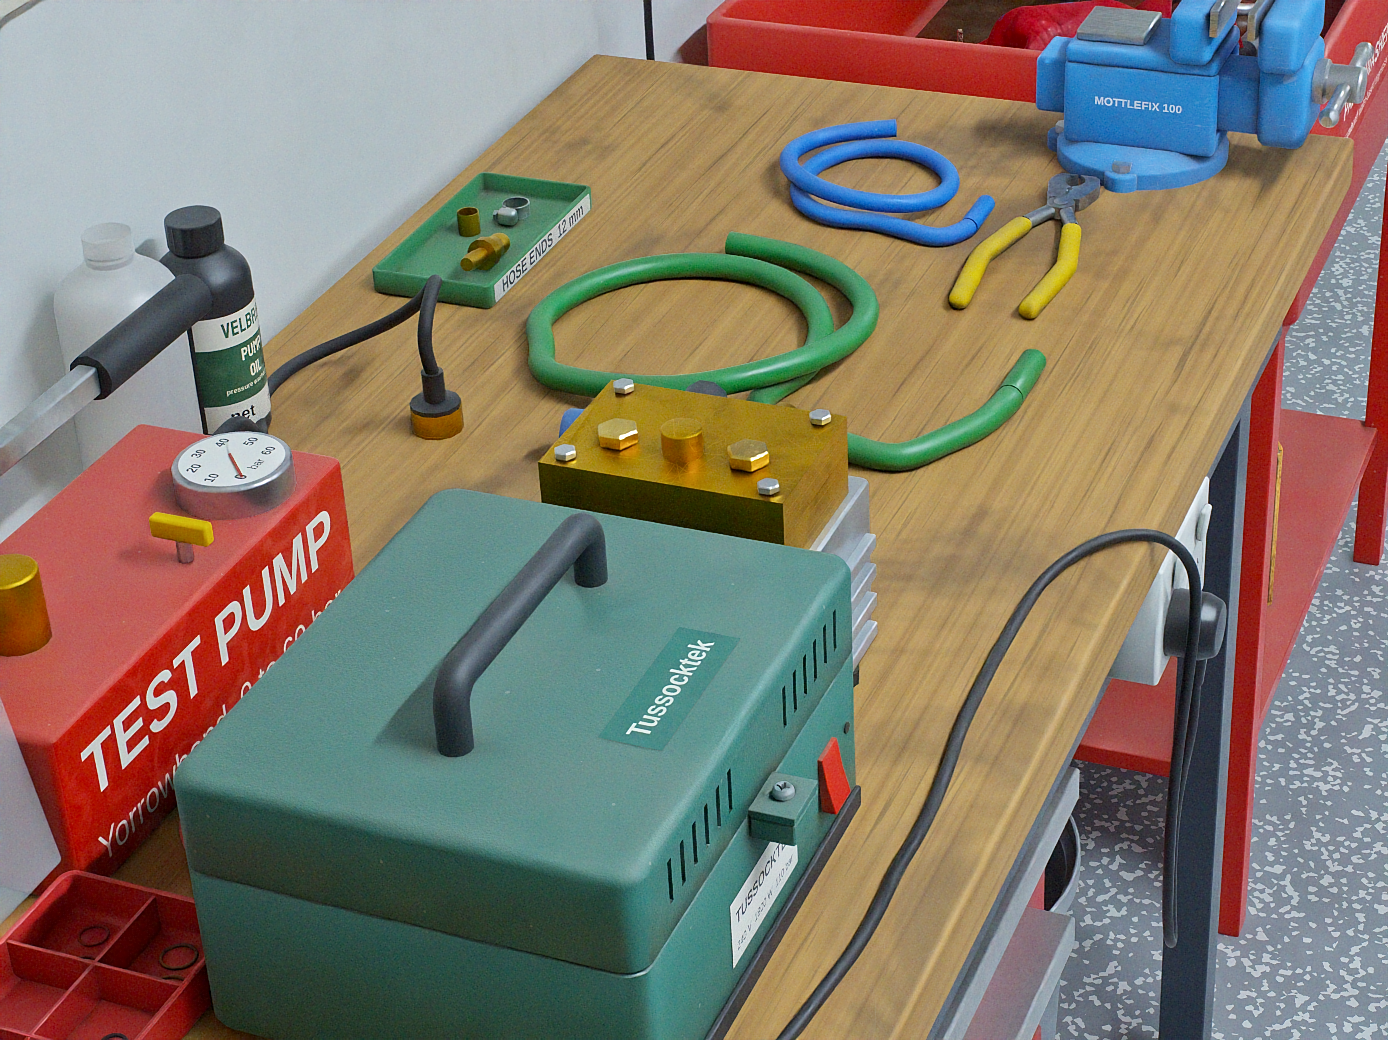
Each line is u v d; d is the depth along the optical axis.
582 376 1.734
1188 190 1.977
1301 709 2.967
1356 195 2.491
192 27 1.711
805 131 2.099
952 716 1.440
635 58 2.243
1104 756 2.626
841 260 1.906
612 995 1.135
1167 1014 2.450
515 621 1.202
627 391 1.430
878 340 1.803
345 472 1.688
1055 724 1.433
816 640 1.265
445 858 1.133
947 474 1.652
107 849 1.346
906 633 1.508
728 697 1.206
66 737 1.296
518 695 1.215
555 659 1.237
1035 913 1.837
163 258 1.683
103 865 1.344
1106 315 1.818
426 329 1.690
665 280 1.893
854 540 1.429
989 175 2.015
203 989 1.261
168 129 1.704
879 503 1.627
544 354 1.768
